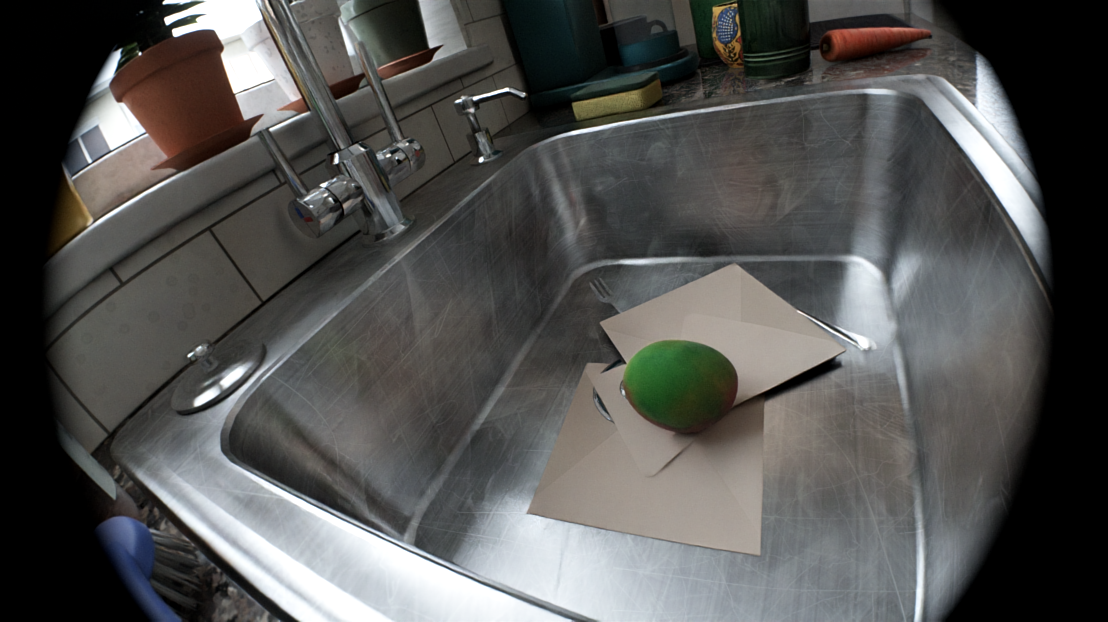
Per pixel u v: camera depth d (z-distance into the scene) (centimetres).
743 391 34.3
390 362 33.2
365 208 35.8
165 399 26.6
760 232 47.2
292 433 26.4
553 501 32.2
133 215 26.0
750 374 35.2
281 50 29.4
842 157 39.3
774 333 37.5
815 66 46.4
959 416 20.8
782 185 43.4
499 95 44.7
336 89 42.2
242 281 34.0
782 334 37.1
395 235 37.1
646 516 29.1
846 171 39.9
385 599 12.0
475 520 32.8
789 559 24.2
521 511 32.3
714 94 47.0
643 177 49.4
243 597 13.4
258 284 35.2
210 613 13.0
